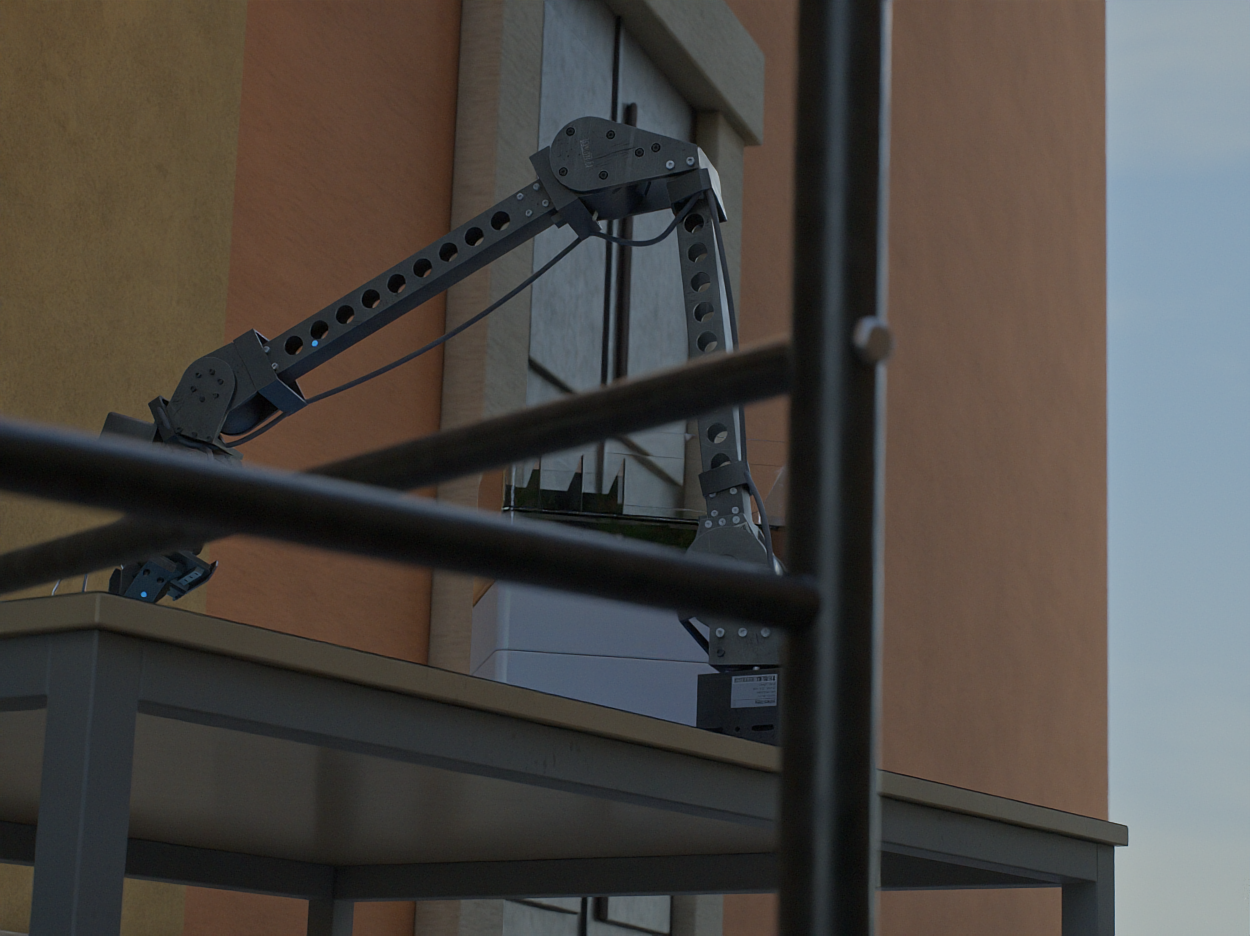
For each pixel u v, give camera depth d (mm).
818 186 863
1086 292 11493
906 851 2457
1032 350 10227
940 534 8563
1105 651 11621
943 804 2455
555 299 5147
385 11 4562
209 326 3918
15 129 3437
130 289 3702
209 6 3955
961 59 9157
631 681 2695
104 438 690
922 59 8571
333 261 4329
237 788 2507
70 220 3558
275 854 3151
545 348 5086
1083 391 11322
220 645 1748
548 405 962
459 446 996
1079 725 10919
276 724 1796
